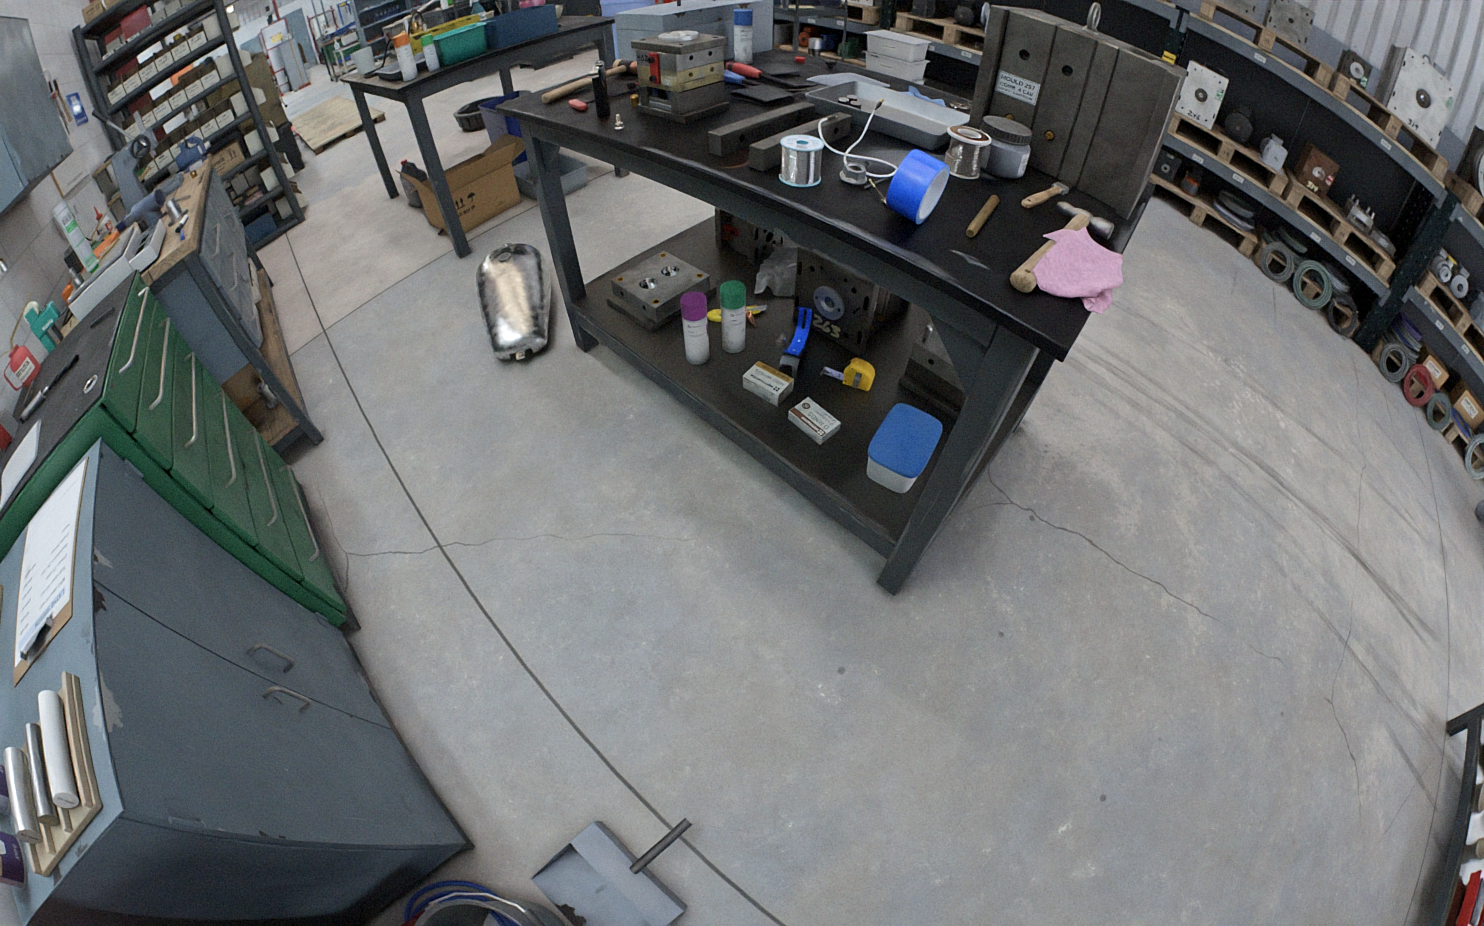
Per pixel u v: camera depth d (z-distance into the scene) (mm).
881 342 1514
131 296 663
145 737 284
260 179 2637
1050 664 1142
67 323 748
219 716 449
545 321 1789
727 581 1314
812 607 1269
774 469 1332
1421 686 777
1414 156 1191
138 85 1291
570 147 1096
